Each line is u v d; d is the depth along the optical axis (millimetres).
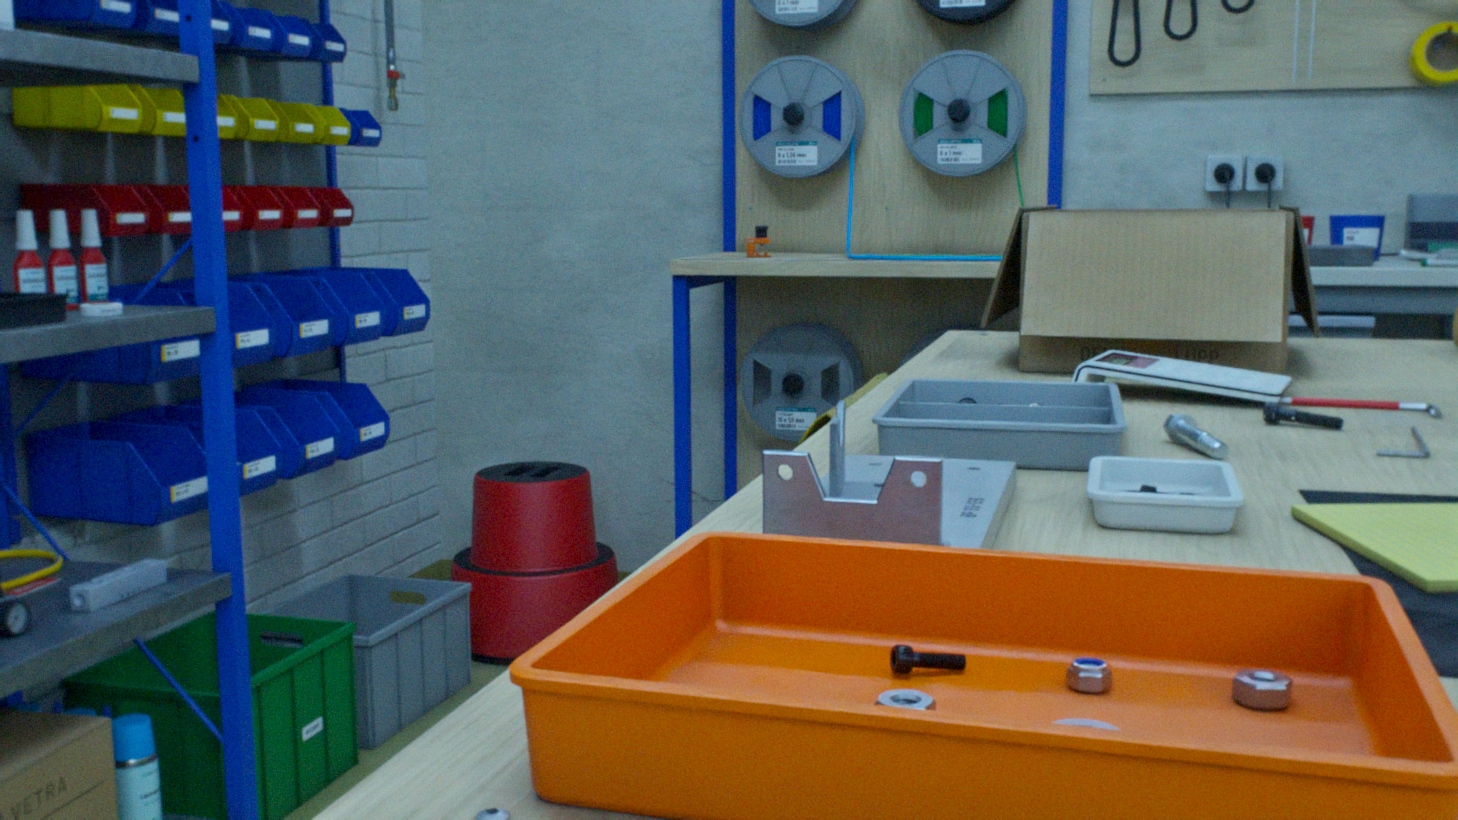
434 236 3517
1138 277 1286
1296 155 2961
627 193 3366
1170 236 1285
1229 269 1263
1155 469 801
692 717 377
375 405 2849
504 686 494
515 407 3526
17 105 2173
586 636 434
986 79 2933
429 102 3468
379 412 2849
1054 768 349
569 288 3441
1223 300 1259
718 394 3378
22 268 1829
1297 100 2945
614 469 3479
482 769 423
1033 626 513
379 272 3014
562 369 3477
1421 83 2866
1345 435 997
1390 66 2877
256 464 2411
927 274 2755
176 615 1914
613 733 385
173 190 2367
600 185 3381
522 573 3153
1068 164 3086
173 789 2245
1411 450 937
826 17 3105
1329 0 2889
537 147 3410
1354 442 968
